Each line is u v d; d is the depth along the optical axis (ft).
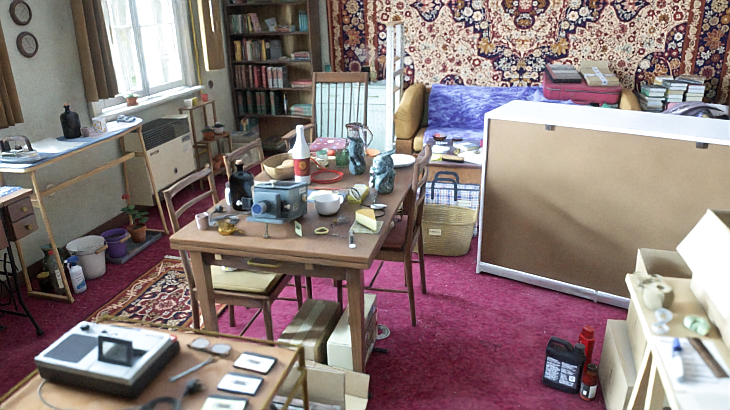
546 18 15.875
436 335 8.718
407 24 17.020
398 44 15.719
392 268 10.930
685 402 3.624
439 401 7.273
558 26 15.885
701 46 15.015
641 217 8.507
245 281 7.414
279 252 6.265
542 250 9.694
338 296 9.062
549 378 7.397
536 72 16.521
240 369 4.504
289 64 18.503
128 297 10.044
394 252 8.459
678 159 7.919
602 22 15.506
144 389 4.279
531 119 8.980
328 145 13.272
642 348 6.063
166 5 15.146
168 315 9.438
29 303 9.934
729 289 4.003
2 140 8.964
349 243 6.328
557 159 8.997
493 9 16.176
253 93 18.616
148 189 13.310
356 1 17.129
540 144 9.082
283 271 6.609
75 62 11.589
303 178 8.266
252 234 6.648
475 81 17.115
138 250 11.903
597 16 15.482
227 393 4.225
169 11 14.792
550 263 9.686
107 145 12.792
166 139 14.041
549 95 14.979
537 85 16.658
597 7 15.390
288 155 9.226
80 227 12.115
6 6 9.766
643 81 15.810
